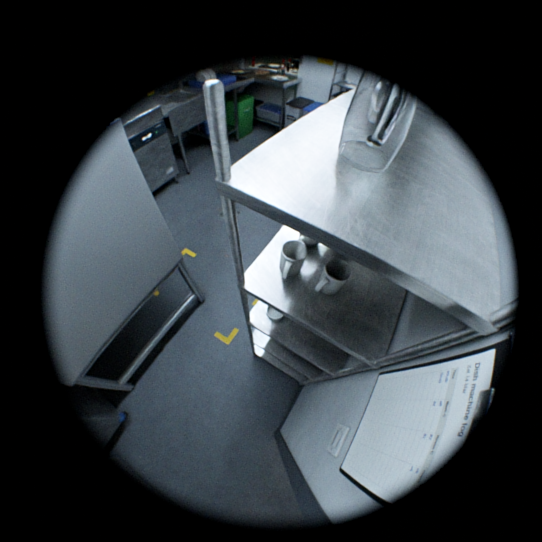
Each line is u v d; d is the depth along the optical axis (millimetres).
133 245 970
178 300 1977
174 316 1677
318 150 393
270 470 1428
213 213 2516
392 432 303
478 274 287
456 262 292
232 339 1855
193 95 2342
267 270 680
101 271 872
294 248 656
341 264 618
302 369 1255
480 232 334
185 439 1471
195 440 1476
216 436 1505
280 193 322
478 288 274
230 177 326
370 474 283
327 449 573
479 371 212
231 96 3146
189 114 2234
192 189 2692
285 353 1290
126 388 1494
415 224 320
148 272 1153
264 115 3287
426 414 259
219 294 2040
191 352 1774
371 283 690
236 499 1312
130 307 1150
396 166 396
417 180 382
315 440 727
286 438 1154
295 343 941
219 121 244
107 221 786
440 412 237
